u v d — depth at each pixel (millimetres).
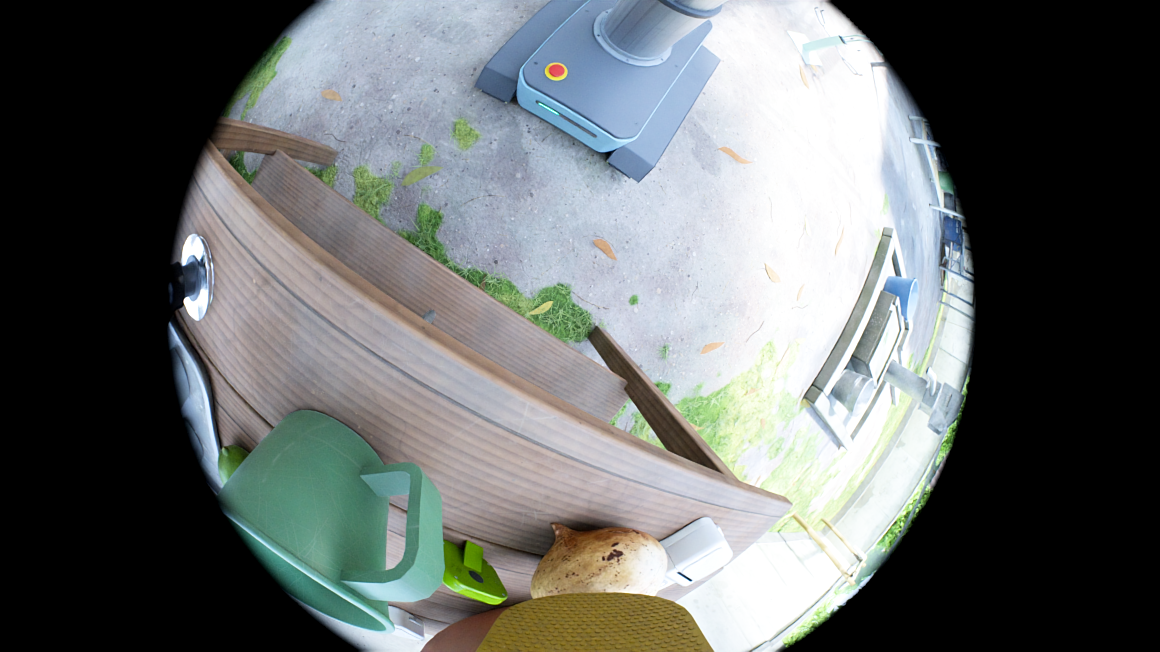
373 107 686
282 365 143
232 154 531
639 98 619
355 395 160
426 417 172
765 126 936
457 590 152
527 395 185
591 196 900
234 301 123
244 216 112
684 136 898
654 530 249
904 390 1155
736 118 909
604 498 219
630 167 795
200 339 115
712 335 1119
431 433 176
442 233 846
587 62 573
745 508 279
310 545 68
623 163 790
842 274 1222
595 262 952
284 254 128
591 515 223
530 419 186
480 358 187
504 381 181
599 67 581
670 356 1103
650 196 934
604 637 85
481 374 173
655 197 937
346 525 99
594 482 211
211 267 107
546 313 970
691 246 1006
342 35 540
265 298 131
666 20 390
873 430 1989
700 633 74
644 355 1079
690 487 238
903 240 1360
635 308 1024
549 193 875
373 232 519
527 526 214
